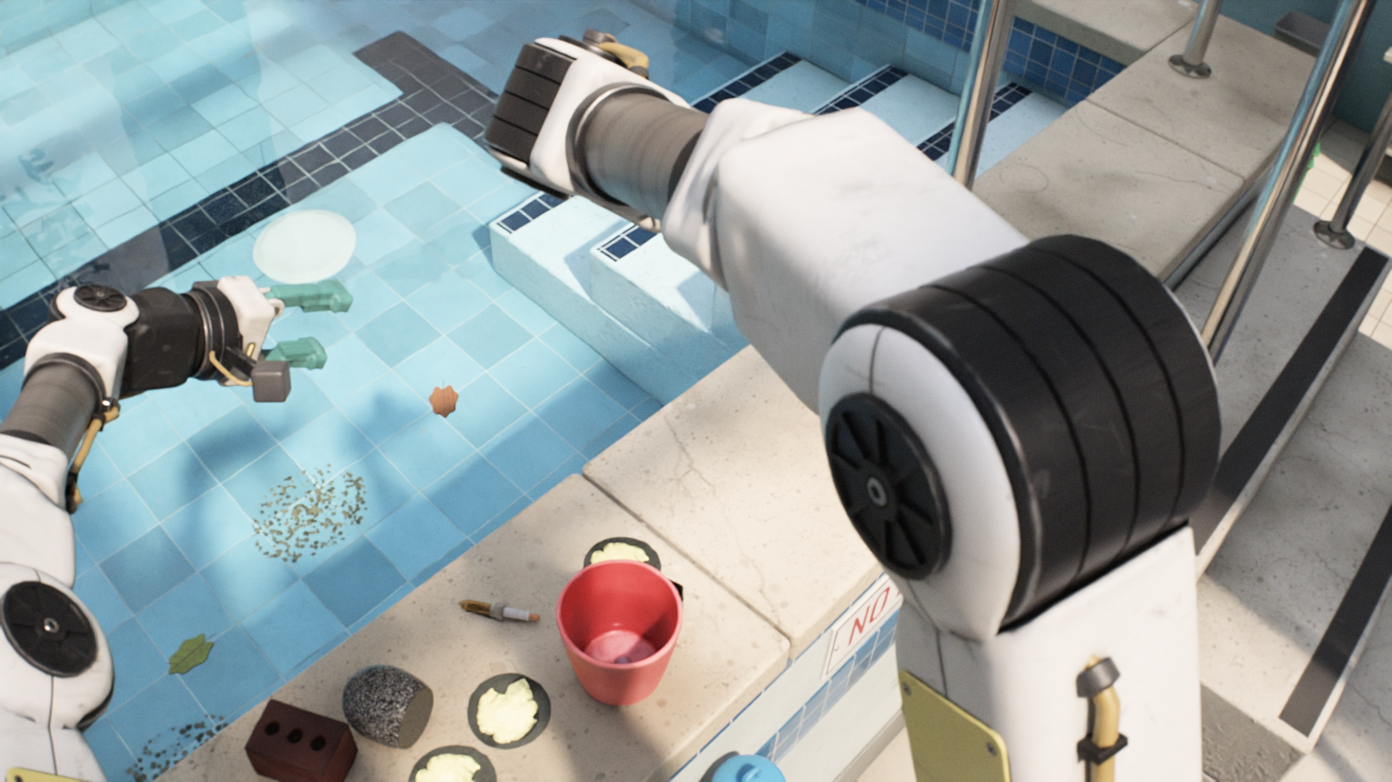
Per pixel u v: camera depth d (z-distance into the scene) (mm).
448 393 1409
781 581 1079
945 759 325
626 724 964
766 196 326
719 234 350
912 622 317
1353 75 3359
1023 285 277
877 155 339
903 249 306
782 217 320
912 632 319
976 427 253
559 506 1131
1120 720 295
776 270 326
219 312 771
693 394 1249
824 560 1098
